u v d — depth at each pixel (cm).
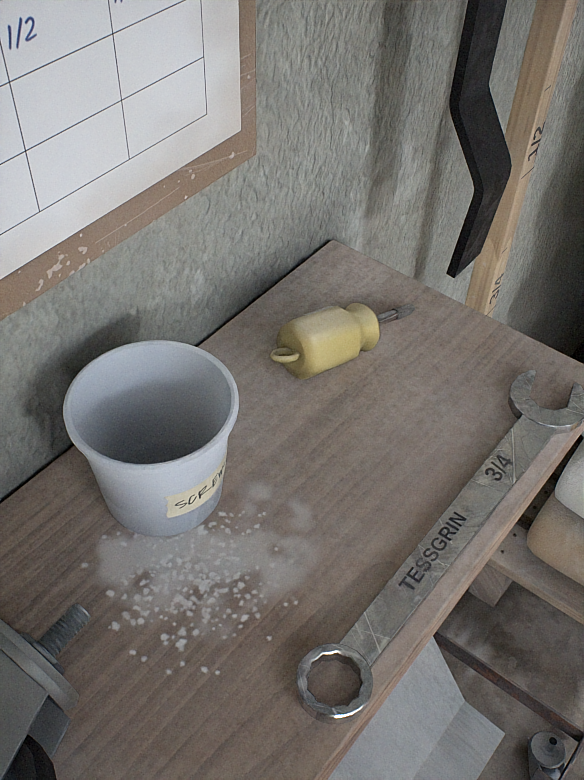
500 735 60.8
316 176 48.3
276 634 35.2
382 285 50.1
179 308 43.7
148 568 37.1
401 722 59.3
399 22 47.4
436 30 51.3
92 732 32.3
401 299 49.4
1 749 28.2
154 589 36.3
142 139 26.1
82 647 34.6
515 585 127.5
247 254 46.4
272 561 37.5
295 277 50.4
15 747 28.3
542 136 77.0
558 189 89.7
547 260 100.7
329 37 42.7
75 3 21.8
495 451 41.3
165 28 24.7
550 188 87.1
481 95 46.2
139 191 27.2
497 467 40.6
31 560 37.2
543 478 41.6
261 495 39.8
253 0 27.3
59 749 31.8
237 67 28.1
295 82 42.2
